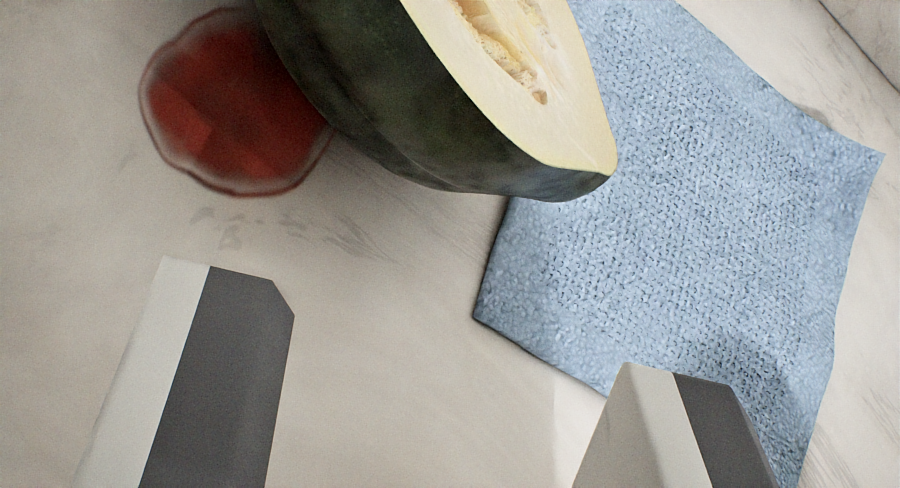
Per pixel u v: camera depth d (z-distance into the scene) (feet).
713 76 2.426
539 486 1.995
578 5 2.239
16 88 1.610
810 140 2.533
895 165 2.760
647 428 0.344
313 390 1.785
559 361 2.051
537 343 2.031
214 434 0.294
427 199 1.971
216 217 1.745
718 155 2.395
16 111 1.604
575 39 1.942
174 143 1.726
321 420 1.783
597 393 2.107
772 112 2.510
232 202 1.765
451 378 1.933
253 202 1.785
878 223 2.680
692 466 0.332
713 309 2.303
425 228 1.958
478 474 1.929
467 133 1.654
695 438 0.346
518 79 1.766
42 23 1.647
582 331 2.095
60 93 1.644
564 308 2.084
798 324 2.430
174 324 0.333
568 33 1.931
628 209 2.219
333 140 1.886
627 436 0.358
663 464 0.330
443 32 1.642
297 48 1.688
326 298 1.826
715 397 0.369
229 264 1.743
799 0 2.663
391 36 1.600
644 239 2.228
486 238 2.027
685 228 2.299
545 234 2.086
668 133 2.322
